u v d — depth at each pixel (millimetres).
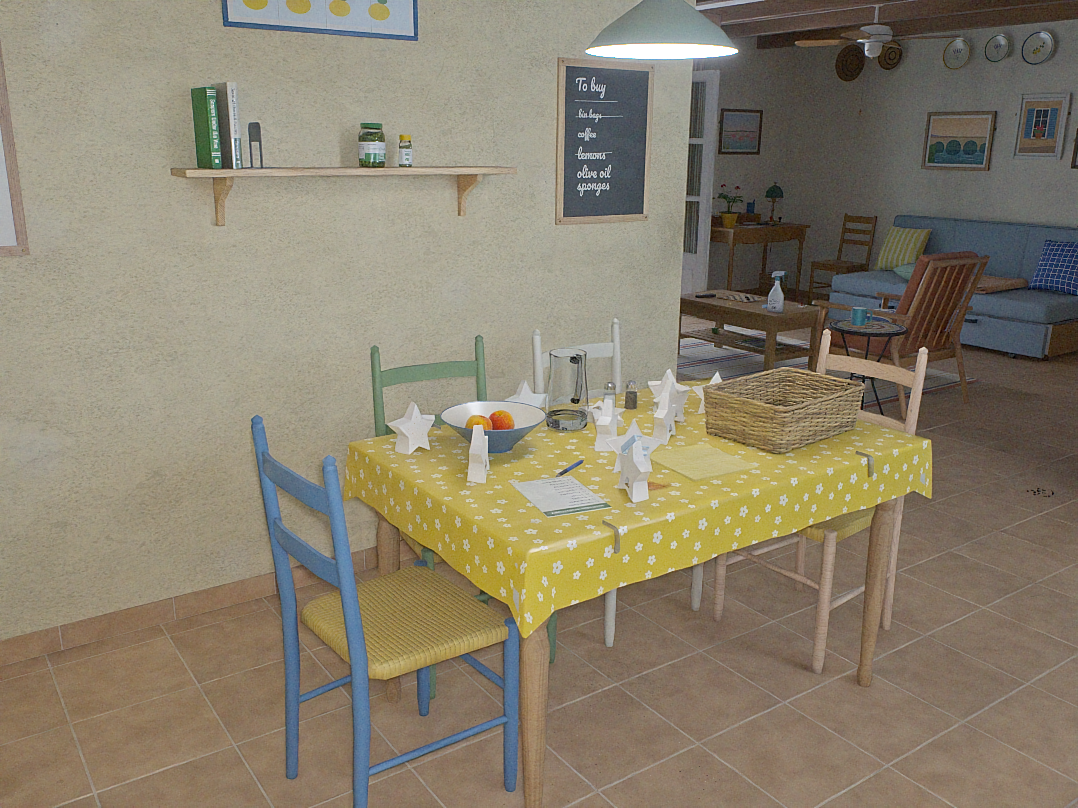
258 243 2910
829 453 2370
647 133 3667
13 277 2550
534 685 1926
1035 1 5975
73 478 2758
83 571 2835
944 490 4244
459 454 2333
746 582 3332
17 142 2483
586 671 2760
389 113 3057
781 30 7624
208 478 2991
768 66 9035
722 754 2391
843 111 8846
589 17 3410
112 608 2912
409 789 2250
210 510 3020
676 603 3174
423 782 2277
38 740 2418
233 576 3117
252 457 3060
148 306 2767
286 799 2211
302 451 3156
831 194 9094
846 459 2326
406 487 2163
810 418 2394
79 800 2201
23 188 2515
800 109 9246
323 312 3085
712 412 2476
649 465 2215
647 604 3165
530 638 1904
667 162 3778
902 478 2438
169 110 2677
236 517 3076
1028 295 7048
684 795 2239
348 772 2308
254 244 2904
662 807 2198
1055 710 2593
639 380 3966
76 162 2573
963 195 7996
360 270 3125
